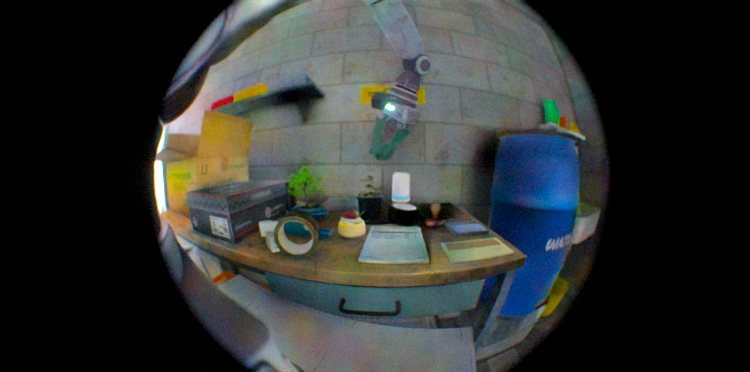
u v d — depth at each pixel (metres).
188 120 0.944
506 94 0.852
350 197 0.948
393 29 0.257
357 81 0.885
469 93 0.866
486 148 0.894
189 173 0.442
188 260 0.065
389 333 0.239
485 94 0.861
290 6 0.105
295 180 0.609
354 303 0.341
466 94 0.868
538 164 0.477
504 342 0.522
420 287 0.331
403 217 0.583
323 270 0.333
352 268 0.346
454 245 0.428
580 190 0.833
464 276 0.323
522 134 0.524
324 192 0.665
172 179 0.454
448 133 0.895
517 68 0.822
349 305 0.342
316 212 0.474
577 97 0.699
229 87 0.906
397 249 0.420
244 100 0.746
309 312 0.278
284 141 0.931
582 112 0.689
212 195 0.355
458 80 0.861
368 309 0.341
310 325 0.243
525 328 0.515
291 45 0.867
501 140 0.694
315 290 0.341
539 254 0.465
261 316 0.230
